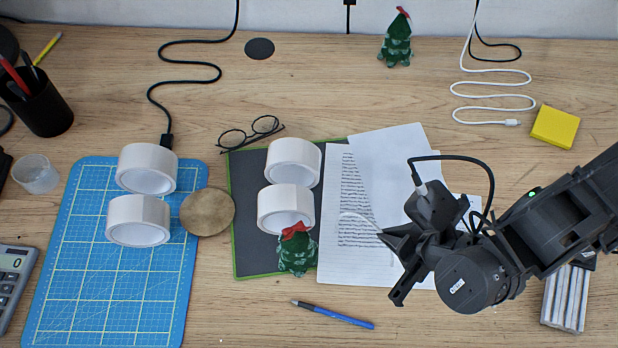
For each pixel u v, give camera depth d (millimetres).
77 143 936
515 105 1006
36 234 853
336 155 936
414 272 605
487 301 482
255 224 868
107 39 1053
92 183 896
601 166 425
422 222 551
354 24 1079
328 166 925
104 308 796
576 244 485
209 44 1055
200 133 955
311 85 1015
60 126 929
